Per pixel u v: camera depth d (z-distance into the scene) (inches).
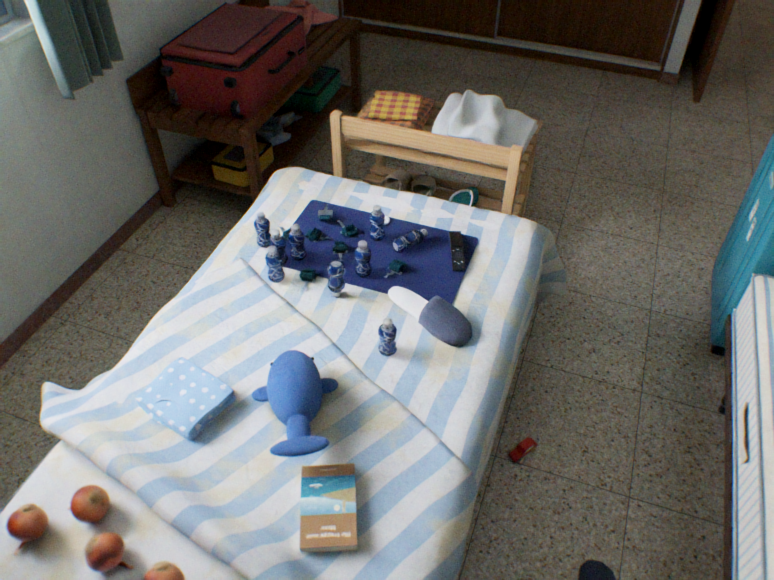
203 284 71.00
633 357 88.67
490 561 68.62
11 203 82.38
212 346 64.85
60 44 76.20
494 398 61.19
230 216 110.33
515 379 85.94
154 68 100.12
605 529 71.14
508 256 74.52
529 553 69.24
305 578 47.59
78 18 77.79
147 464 53.37
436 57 154.00
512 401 83.42
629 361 88.16
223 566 49.28
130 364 63.06
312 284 71.33
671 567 68.07
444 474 54.67
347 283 71.39
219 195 114.57
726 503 61.77
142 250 104.03
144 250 104.03
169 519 49.99
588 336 91.37
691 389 84.80
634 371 86.93
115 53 85.30
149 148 104.10
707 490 74.44
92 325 92.41
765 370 63.44
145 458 54.15
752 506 55.78
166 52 94.17
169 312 68.08
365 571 48.98
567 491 74.43
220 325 66.85
